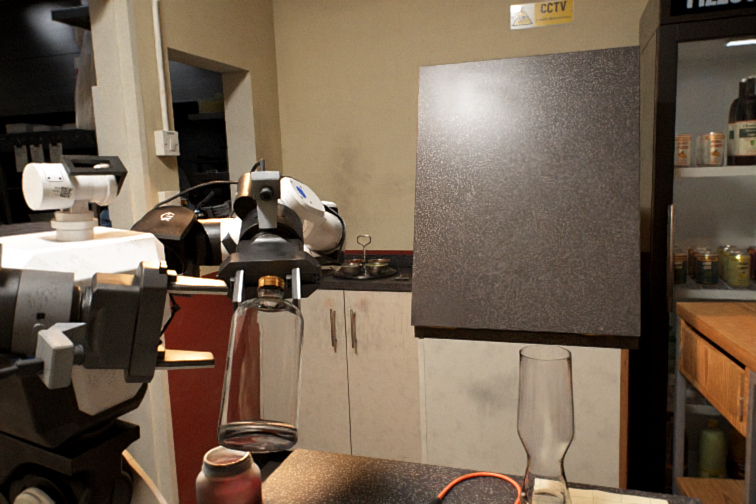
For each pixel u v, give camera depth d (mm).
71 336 506
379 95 2776
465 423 1765
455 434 1780
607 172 1607
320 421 2677
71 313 528
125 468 1009
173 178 2169
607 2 2427
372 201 2862
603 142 1619
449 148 1752
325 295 2579
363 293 2522
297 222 809
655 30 1904
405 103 2744
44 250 804
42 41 4962
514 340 1683
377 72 2764
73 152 2822
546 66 1688
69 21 2260
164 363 589
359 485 888
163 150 2066
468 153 1732
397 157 2792
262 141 2787
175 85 4635
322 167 2917
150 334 563
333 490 877
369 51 2761
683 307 1625
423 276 1736
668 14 1803
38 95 5062
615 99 1621
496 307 1662
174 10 2171
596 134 1626
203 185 1168
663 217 1884
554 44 2511
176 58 2345
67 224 865
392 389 2545
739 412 1278
